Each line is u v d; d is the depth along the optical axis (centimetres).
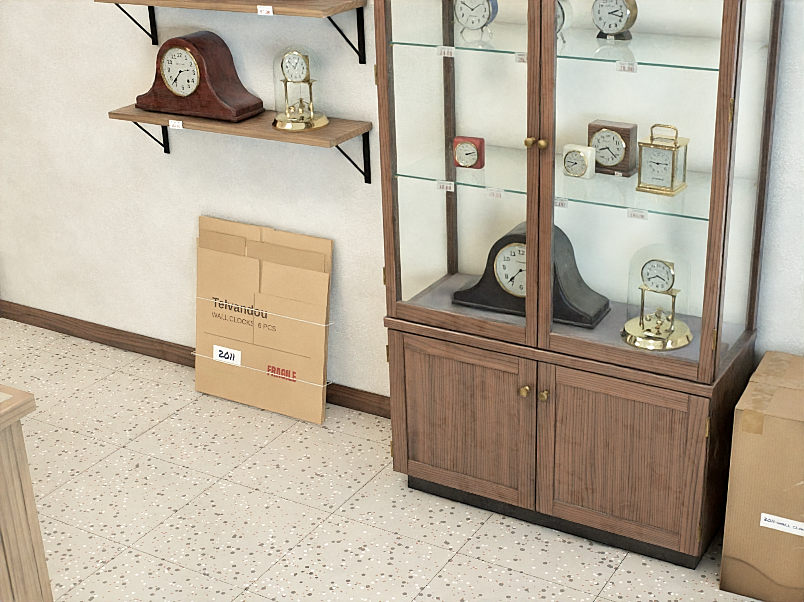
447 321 313.6
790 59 282.3
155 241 414.6
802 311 302.8
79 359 436.2
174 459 367.7
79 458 370.0
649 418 292.9
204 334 401.6
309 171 368.8
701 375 280.8
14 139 433.8
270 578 309.9
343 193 365.0
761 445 279.1
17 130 431.3
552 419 307.3
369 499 343.3
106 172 415.1
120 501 346.4
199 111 359.1
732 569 295.0
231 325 394.8
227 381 400.2
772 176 294.5
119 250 425.7
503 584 304.4
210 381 404.1
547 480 315.1
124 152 407.1
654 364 286.3
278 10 325.8
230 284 391.8
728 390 295.7
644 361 287.4
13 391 209.9
